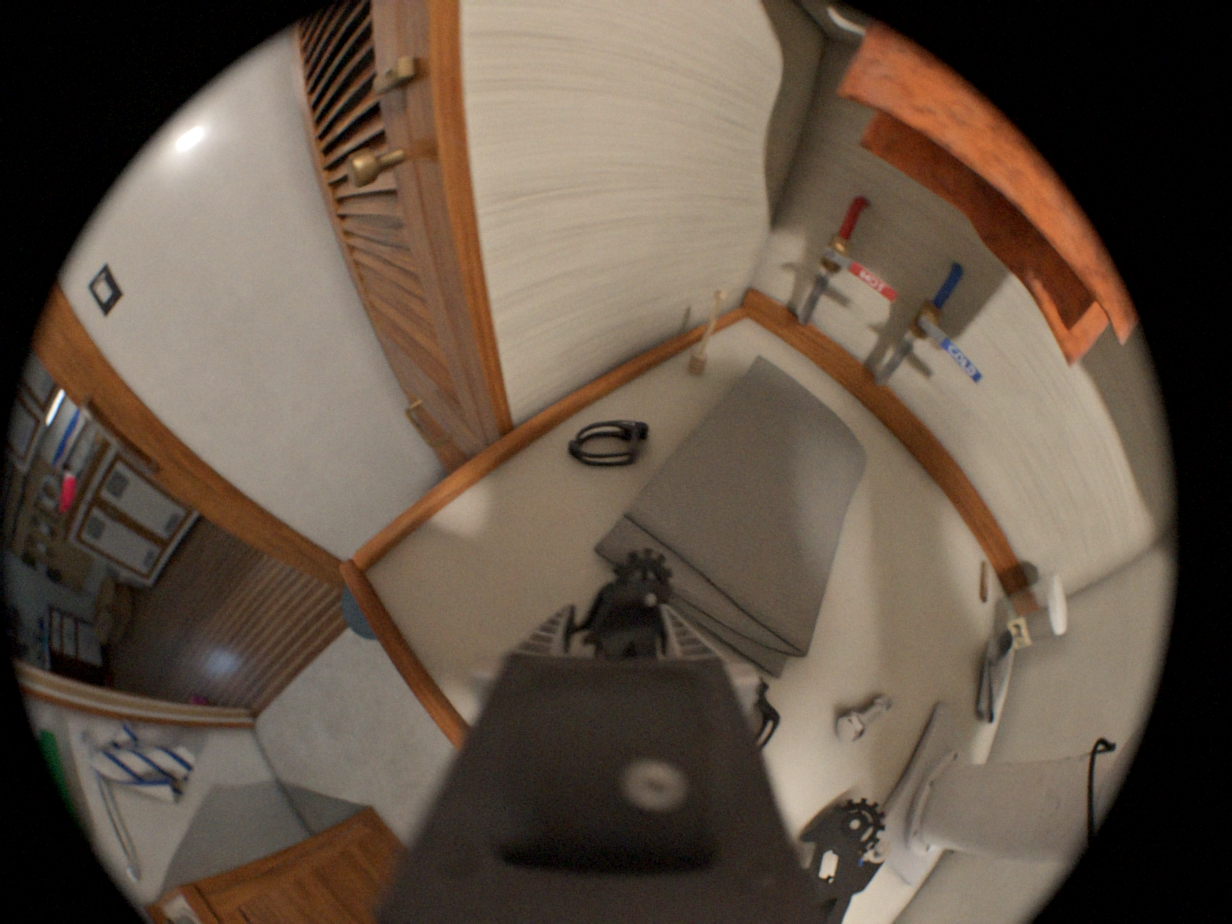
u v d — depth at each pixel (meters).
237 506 0.462
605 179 0.145
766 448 0.291
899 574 0.268
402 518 0.255
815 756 0.200
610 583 0.184
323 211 0.237
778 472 0.281
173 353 0.183
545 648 0.144
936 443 0.298
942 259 0.147
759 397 0.307
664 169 0.156
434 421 0.535
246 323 0.271
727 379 0.359
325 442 0.561
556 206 0.147
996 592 0.261
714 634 0.239
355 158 0.072
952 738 0.177
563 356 0.274
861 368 0.339
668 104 0.098
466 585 0.250
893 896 0.109
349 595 0.782
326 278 0.332
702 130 0.128
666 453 0.307
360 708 0.942
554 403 0.318
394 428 0.689
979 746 0.173
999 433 0.204
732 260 0.314
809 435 0.293
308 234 0.249
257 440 0.421
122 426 0.147
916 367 0.273
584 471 0.295
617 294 0.253
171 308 0.136
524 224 0.147
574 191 0.143
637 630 0.184
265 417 0.409
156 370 0.167
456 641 0.233
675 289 0.298
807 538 0.257
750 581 0.237
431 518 0.271
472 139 0.081
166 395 0.207
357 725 0.914
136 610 0.852
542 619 0.243
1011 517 0.228
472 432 0.367
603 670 0.060
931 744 0.179
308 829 0.682
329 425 0.543
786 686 0.226
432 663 0.225
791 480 0.279
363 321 0.447
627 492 0.289
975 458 0.256
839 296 0.301
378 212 0.161
